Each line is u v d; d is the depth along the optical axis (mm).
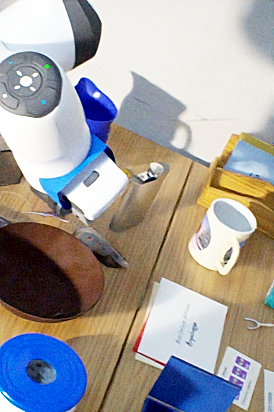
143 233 1192
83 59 787
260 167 1305
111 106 1224
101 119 1256
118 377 957
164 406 934
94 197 792
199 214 1287
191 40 1298
